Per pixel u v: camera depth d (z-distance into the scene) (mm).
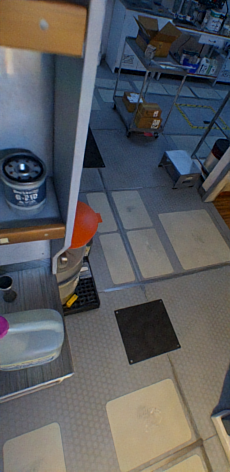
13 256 769
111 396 1512
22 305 795
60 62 320
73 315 1735
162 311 1904
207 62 4544
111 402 1493
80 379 1525
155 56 2703
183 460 1414
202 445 1476
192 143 3447
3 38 195
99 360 1610
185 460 1416
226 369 1769
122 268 2042
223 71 4776
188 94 4376
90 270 1867
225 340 1893
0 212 454
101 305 1823
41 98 394
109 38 4106
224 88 4964
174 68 2629
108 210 2371
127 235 2251
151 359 1689
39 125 431
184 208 2642
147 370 1643
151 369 1652
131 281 1994
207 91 4661
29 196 413
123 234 2247
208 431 1525
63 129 356
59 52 214
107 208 2383
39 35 200
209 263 2287
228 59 4599
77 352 1607
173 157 2749
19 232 415
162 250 2246
